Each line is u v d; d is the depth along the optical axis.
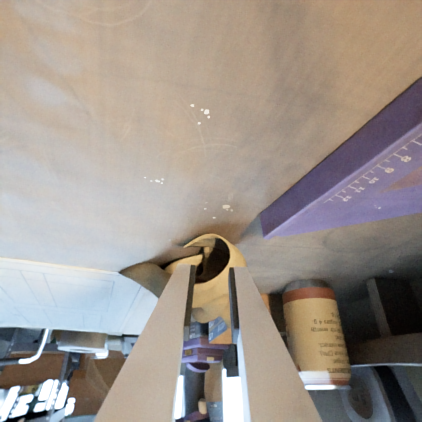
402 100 0.128
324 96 0.132
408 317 0.326
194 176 0.183
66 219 0.231
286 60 0.118
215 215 0.224
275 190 0.195
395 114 0.130
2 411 5.569
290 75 0.124
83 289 0.389
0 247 0.278
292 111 0.140
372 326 0.398
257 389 0.073
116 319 0.554
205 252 0.271
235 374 0.637
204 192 0.198
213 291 0.227
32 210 0.219
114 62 0.119
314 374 0.294
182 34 0.109
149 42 0.112
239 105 0.137
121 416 0.066
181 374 1.460
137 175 0.183
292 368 0.079
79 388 2.558
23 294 0.415
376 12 0.103
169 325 0.091
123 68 0.121
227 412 1.744
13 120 0.145
